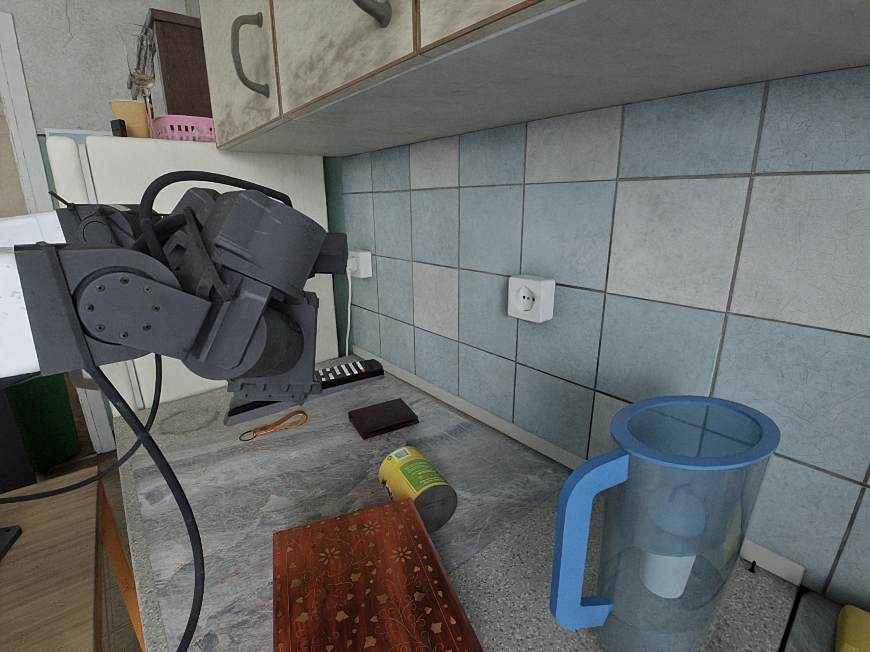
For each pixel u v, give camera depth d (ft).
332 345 3.881
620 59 1.134
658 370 1.753
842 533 1.351
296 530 1.469
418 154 2.688
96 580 1.715
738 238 1.440
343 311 4.061
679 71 1.227
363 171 3.236
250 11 1.953
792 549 1.477
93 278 0.613
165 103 4.186
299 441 2.480
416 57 1.139
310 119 1.917
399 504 1.603
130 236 1.232
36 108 5.619
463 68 1.219
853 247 1.208
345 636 1.100
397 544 1.411
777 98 1.275
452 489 1.773
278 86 1.865
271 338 0.867
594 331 1.955
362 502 1.964
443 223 2.631
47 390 6.471
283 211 0.847
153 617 1.390
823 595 1.427
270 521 1.841
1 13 5.143
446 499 1.770
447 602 1.200
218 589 1.500
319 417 2.763
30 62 5.468
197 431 2.597
